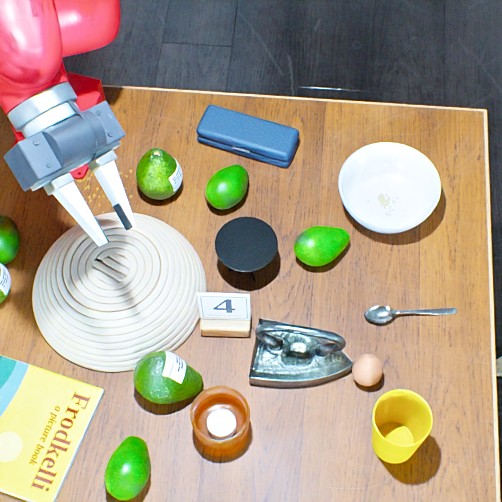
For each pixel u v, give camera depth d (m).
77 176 1.452
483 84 2.477
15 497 1.215
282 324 1.212
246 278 1.368
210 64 2.520
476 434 1.249
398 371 1.294
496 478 1.221
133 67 2.518
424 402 1.168
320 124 1.503
